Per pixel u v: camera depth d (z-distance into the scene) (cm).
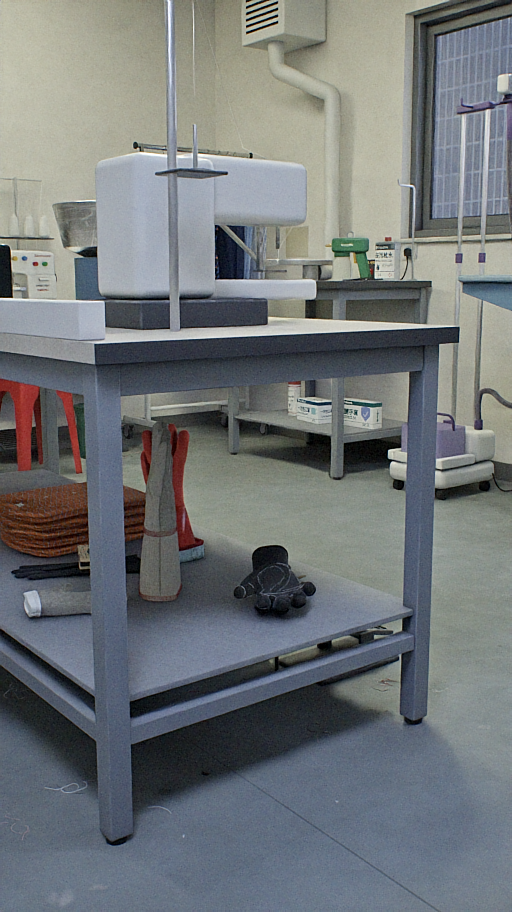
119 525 138.4
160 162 162.2
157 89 524.1
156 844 147.3
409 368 171.1
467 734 182.7
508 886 136.7
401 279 439.3
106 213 169.0
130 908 132.2
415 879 138.4
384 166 448.3
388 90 440.8
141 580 189.5
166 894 135.2
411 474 178.5
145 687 147.6
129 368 136.1
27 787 164.0
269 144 513.7
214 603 185.9
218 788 163.6
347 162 467.7
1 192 479.3
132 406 543.6
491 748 177.2
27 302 145.9
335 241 427.6
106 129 509.1
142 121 521.4
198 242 169.0
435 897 134.3
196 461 459.2
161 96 526.2
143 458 219.2
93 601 141.1
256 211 178.8
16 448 452.8
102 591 138.5
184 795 161.4
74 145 499.4
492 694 200.3
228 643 165.4
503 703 196.0
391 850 145.5
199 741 180.3
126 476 424.6
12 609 182.8
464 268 417.2
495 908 131.9
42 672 165.6
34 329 144.9
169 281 156.6
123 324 166.6
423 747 177.7
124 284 166.7
